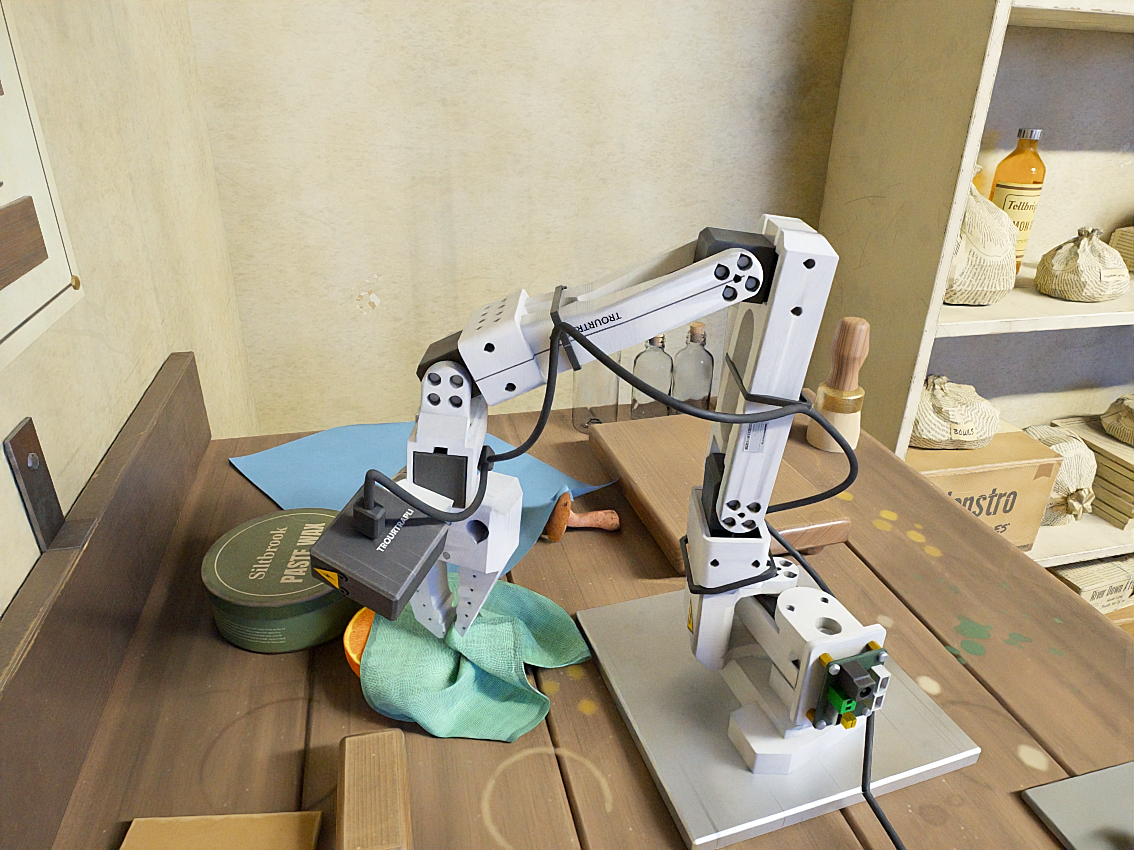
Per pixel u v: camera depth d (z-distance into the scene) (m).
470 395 0.340
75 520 0.427
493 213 1.034
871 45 0.989
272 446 0.705
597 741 0.405
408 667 0.407
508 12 0.930
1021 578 0.540
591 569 0.543
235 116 0.909
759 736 0.376
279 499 0.618
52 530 0.409
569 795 0.377
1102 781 0.378
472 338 0.324
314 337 1.050
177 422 0.608
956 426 1.119
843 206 1.086
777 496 0.569
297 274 1.008
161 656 0.455
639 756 0.397
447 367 0.329
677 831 0.358
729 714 0.408
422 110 0.956
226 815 0.352
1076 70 1.144
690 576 0.390
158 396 0.587
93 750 0.392
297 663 0.454
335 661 0.456
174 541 0.565
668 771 0.374
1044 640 0.481
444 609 0.417
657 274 0.349
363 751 0.358
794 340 0.318
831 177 1.108
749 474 0.348
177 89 0.778
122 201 0.583
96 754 0.390
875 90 0.991
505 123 0.986
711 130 1.054
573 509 0.615
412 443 0.337
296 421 1.098
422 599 0.409
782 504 0.407
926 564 0.554
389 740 0.365
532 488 0.641
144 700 0.423
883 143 0.986
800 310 0.315
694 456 0.625
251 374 1.052
